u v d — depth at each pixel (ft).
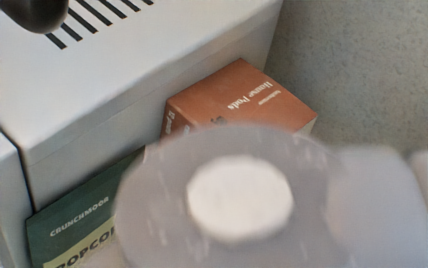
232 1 1.643
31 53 1.387
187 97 1.569
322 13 2.097
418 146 2.103
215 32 1.541
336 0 2.018
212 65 1.638
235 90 1.627
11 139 1.221
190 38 1.506
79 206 1.458
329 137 2.440
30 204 1.371
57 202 1.393
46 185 1.358
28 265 1.564
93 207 1.516
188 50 1.481
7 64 1.350
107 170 1.489
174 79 1.516
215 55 1.612
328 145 2.473
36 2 1.009
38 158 1.259
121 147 1.530
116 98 1.351
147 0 1.589
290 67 2.382
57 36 1.440
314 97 2.374
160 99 1.526
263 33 1.771
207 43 1.527
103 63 1.398
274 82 1.686
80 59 1.396
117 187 1.557
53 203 1.383
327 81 2.268
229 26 1.572
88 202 1.482
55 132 1.248
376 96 2.122
